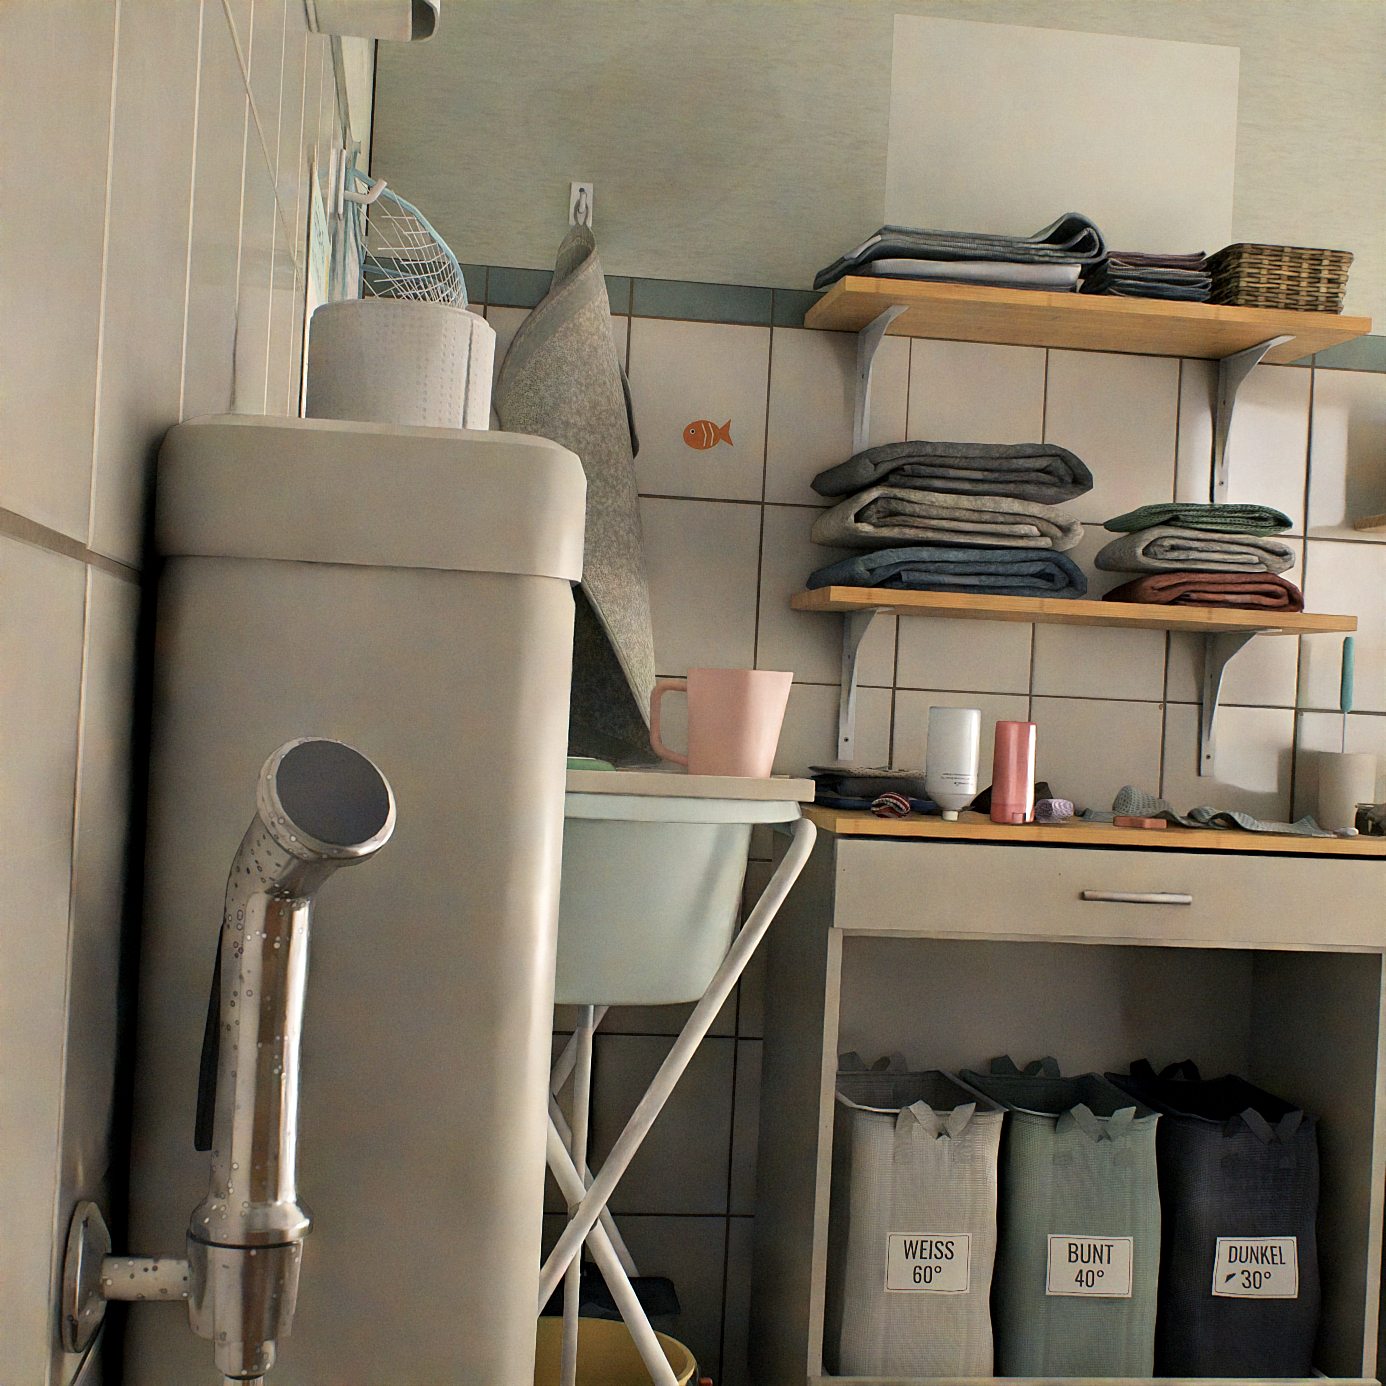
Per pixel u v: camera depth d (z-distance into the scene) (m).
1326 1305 2.654
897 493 2.625
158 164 0.671
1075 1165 2.545
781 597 2.856
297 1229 0.600
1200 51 2.940
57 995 0.551
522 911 0.686
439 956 0.676
